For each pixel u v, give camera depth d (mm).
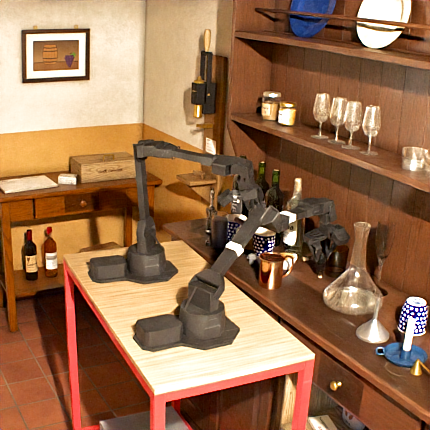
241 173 2054
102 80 3858
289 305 2118
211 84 3169
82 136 3906
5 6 3440
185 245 2530
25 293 3637
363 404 1808
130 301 2058
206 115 3310
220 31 3136
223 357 1767
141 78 3976
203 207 3511
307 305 2123
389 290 2254
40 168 3838
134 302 2053
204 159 2077
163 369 1696
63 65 3702
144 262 2205
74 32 3662
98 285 2156
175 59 3583
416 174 1936
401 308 2123
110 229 4192
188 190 3639
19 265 3957
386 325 2008
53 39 3624
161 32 3694
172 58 3613
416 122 2086
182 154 2095
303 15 2369
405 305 1954
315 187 2602
